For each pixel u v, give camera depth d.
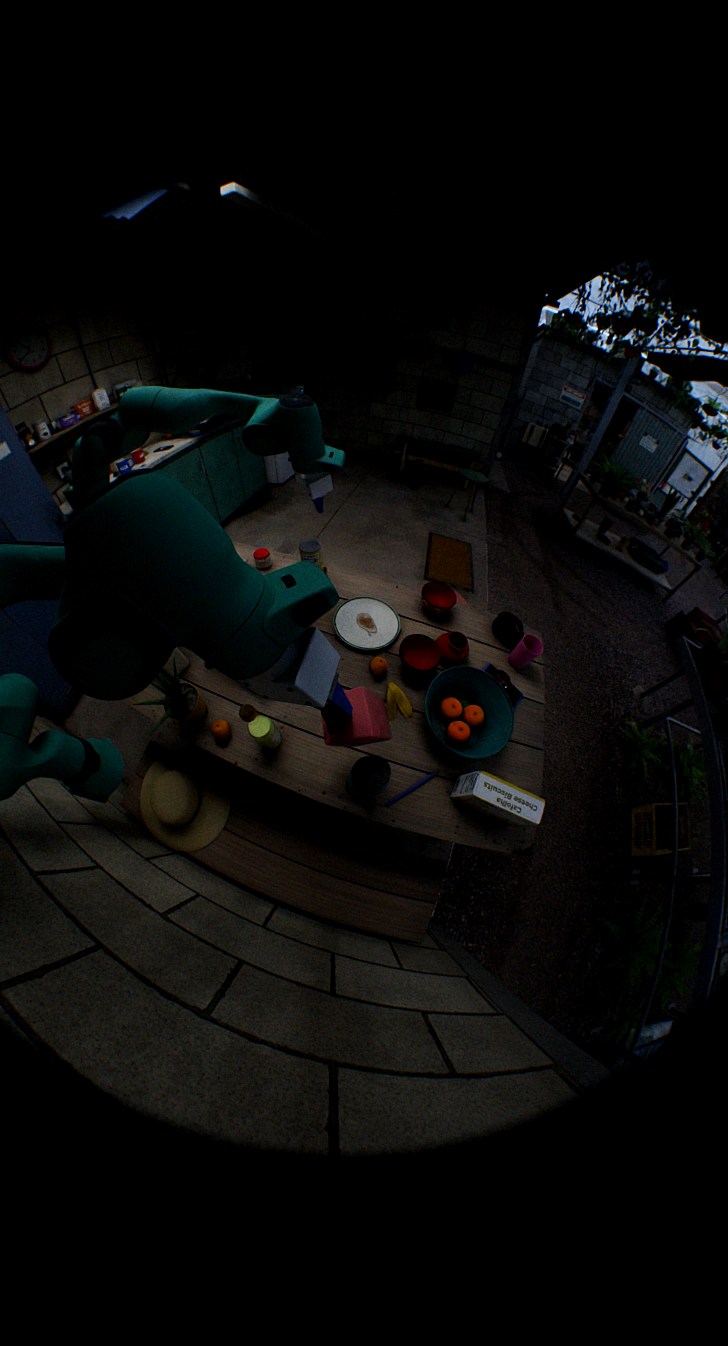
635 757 1.315
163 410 0.380
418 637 0.769
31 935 0.130
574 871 0.995
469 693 0.722
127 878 0.432
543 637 1.811
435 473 3.167
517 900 0.955
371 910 0.671
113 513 0.109
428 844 1.134
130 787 0.814
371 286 1.408
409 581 2.009
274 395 0.472
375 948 0.568
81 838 0.455
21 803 0.377
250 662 0.210
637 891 0.840
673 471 3.463
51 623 1.088
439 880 0.719
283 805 1.215
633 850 0.968
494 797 0.491
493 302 1.219
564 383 2.496
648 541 3.210
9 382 0.427
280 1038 0.178
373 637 0.827
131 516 0.115
